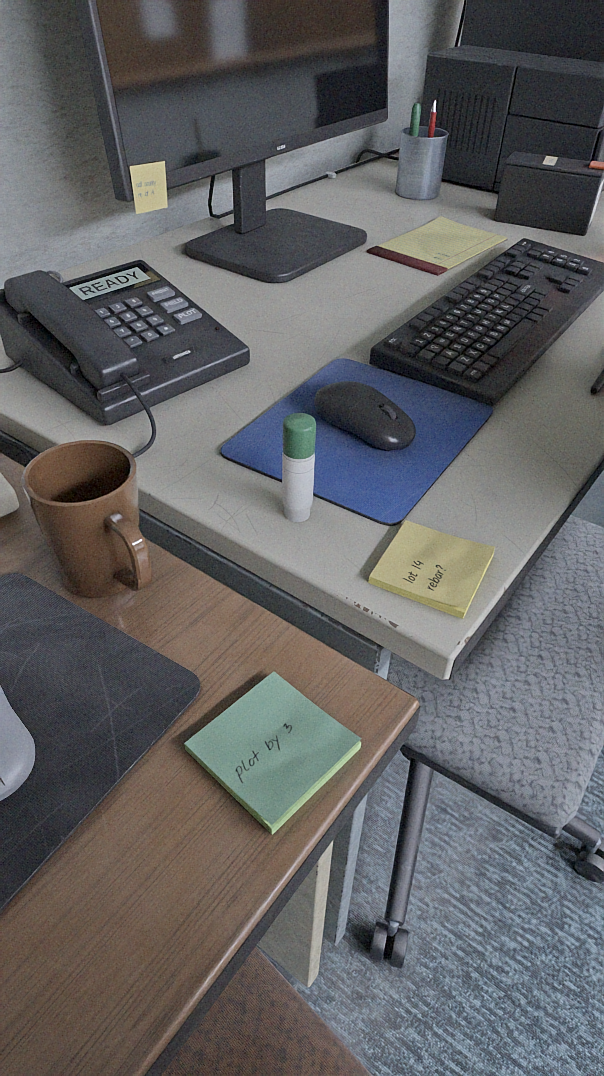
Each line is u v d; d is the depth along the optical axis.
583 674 0.836
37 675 0.469
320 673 0.482
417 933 1.046
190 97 0.834
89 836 0.394
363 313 0.908
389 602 0.532
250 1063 0.548
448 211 1.223
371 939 1.038
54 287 0.721
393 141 1.574
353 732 0.448
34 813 0.399
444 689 0.815
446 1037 0.950
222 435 0.692
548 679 0.829
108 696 0.458
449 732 0.773
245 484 0.635
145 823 0.400
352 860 0.790
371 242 1.100
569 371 0.808
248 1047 0.555
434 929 1.050
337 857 0.785
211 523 0.595
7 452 0.750
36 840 0.387
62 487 0.521
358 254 1.061
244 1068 0.545
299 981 0.995
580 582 0.951
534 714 0.792
